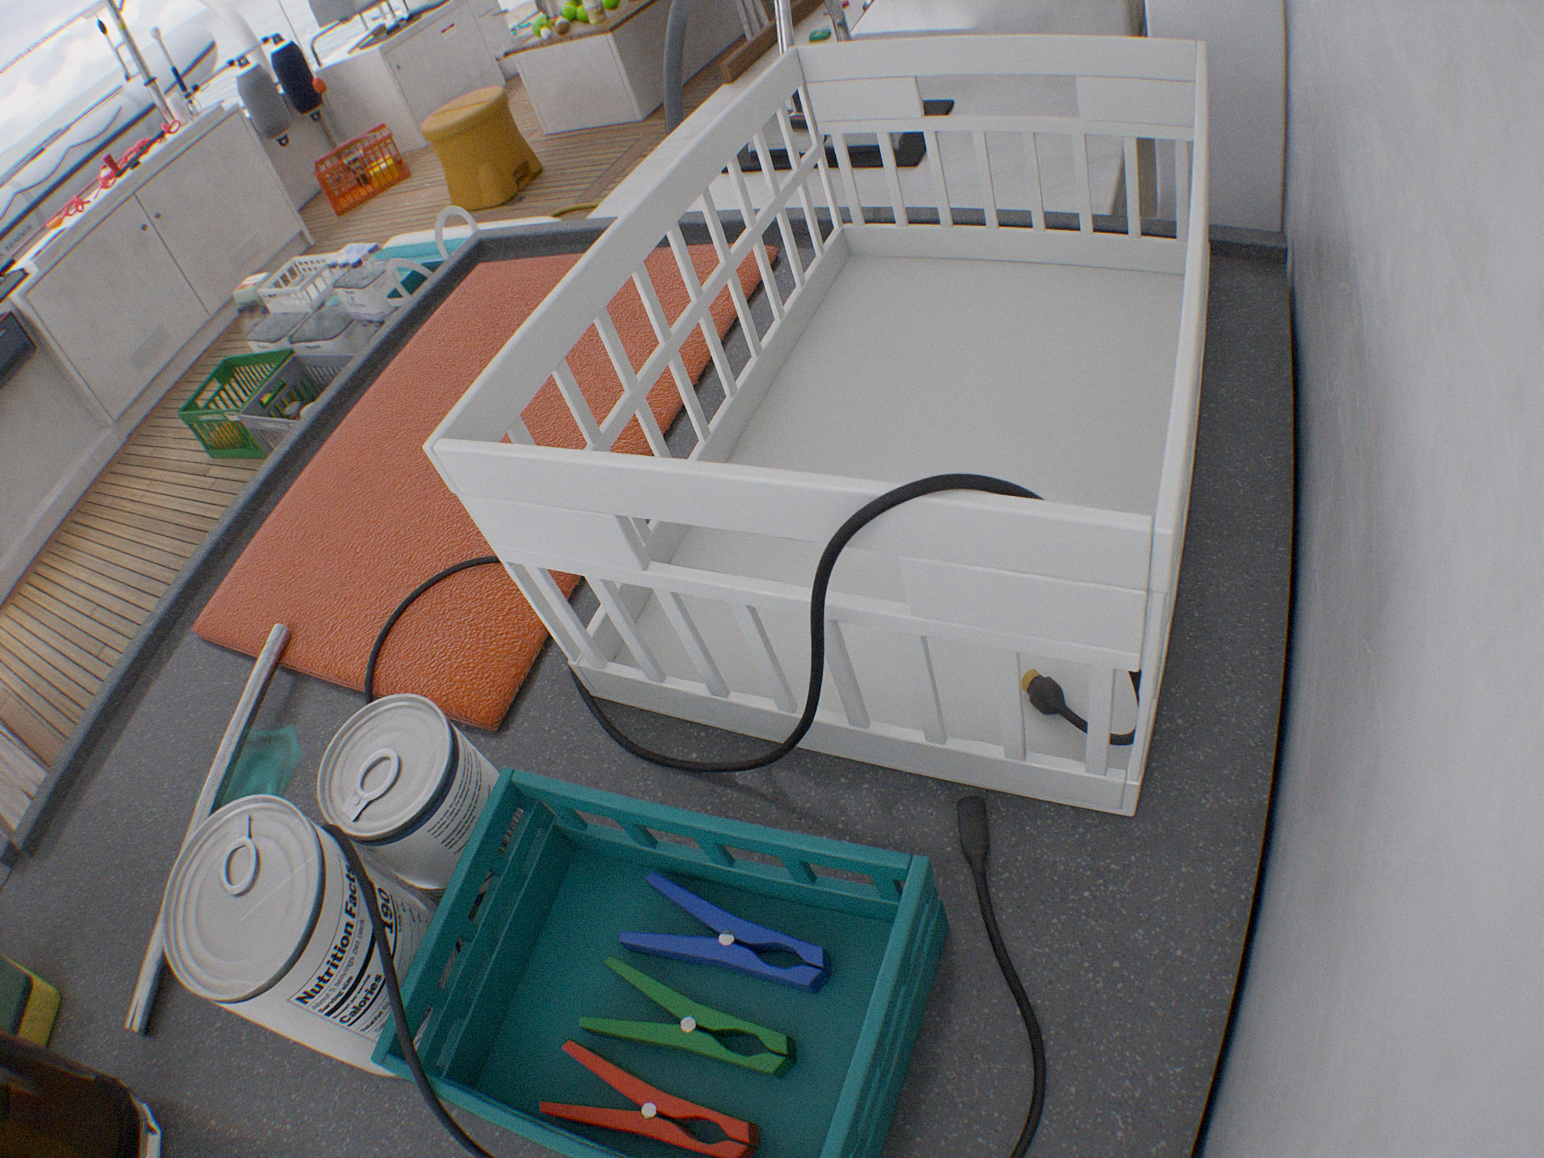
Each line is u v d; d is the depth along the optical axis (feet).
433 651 1.597
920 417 1.707
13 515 8.761
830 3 2.590
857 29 3.028
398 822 1.103
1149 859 1.100
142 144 9.620
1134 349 1.693
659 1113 0.984
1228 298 1.756
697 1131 0.994
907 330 1.889
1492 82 0.369
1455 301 0.497
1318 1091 0.498
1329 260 1.172
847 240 2.097
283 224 11.562
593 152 11.106
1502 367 0.399
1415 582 0.576
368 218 12.077
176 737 1.687
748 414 1.803
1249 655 1.243
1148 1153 0.860
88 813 1.609
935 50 1.630
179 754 1.651
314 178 13.793
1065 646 0.911
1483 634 0.404
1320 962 0.624
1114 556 0.783
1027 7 2.713
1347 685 0.787
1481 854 0.342
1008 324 1.827
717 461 1.722
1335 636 0.901
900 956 0.887
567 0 11.401
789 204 2.552
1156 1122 0.882
